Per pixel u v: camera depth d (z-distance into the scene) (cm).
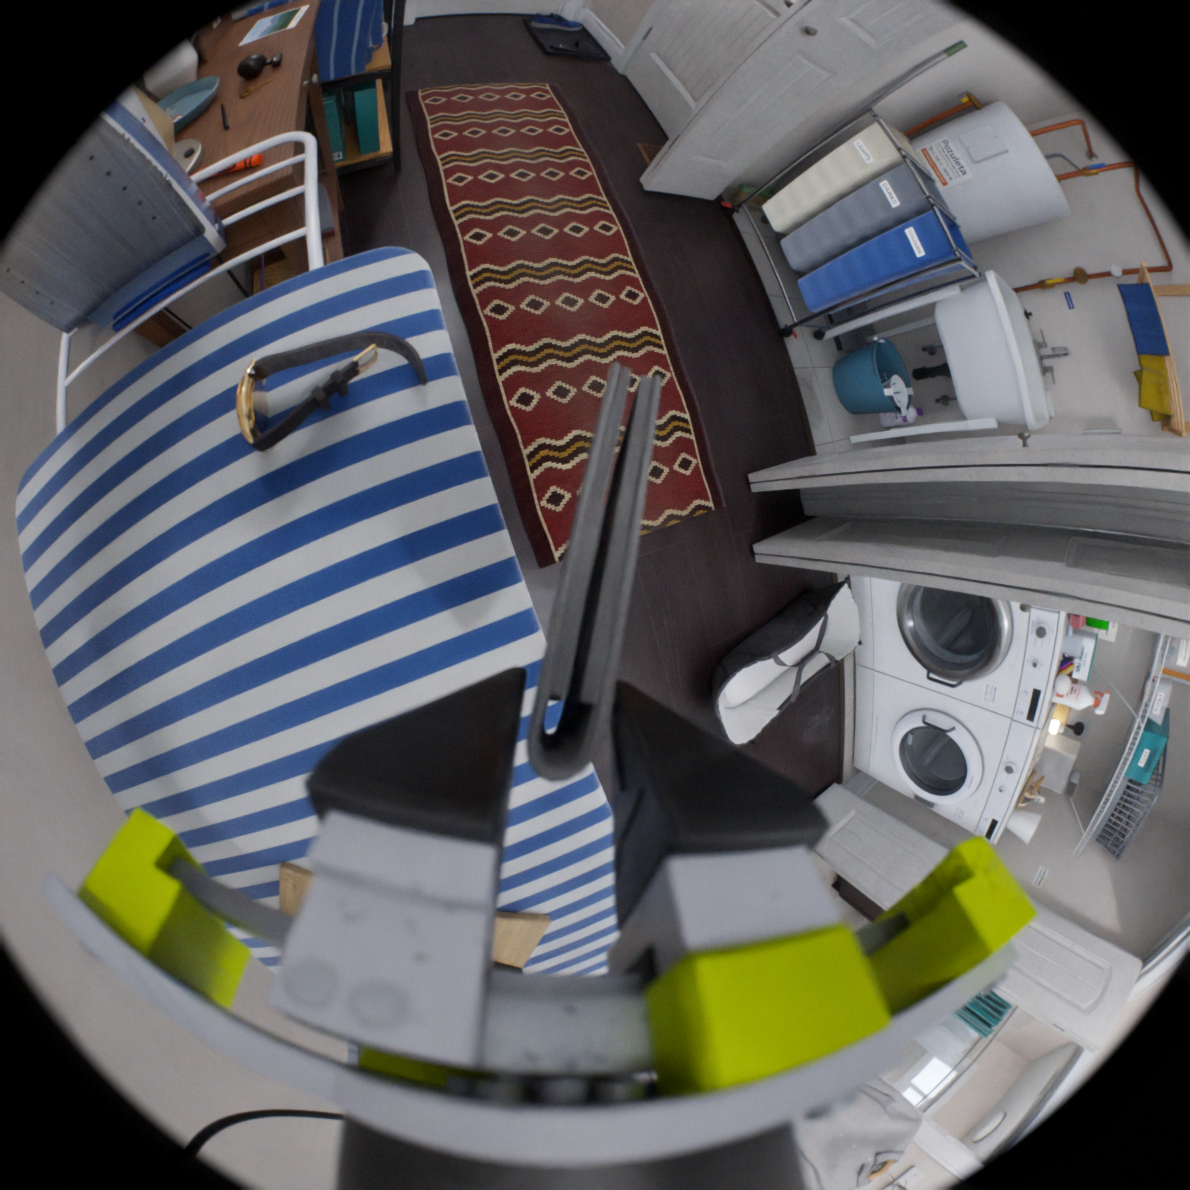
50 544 9.4
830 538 114.5
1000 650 90.8
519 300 97.3
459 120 72.6
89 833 9.8
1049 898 60.7
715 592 134.4
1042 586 46.2
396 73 32.4
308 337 15.4
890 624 142.2
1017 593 52.3
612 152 94.4
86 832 9.5
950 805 122.0
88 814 10.6
